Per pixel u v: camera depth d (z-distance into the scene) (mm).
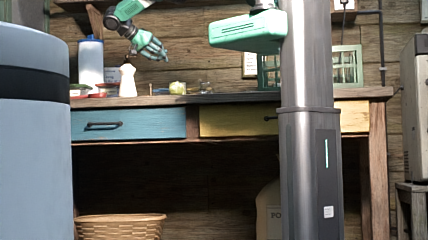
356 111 2486
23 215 463
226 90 3188
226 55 3198
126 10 2558
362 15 3118
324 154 2049
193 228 3175
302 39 2040
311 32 2069
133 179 3233
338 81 2880
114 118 2615
